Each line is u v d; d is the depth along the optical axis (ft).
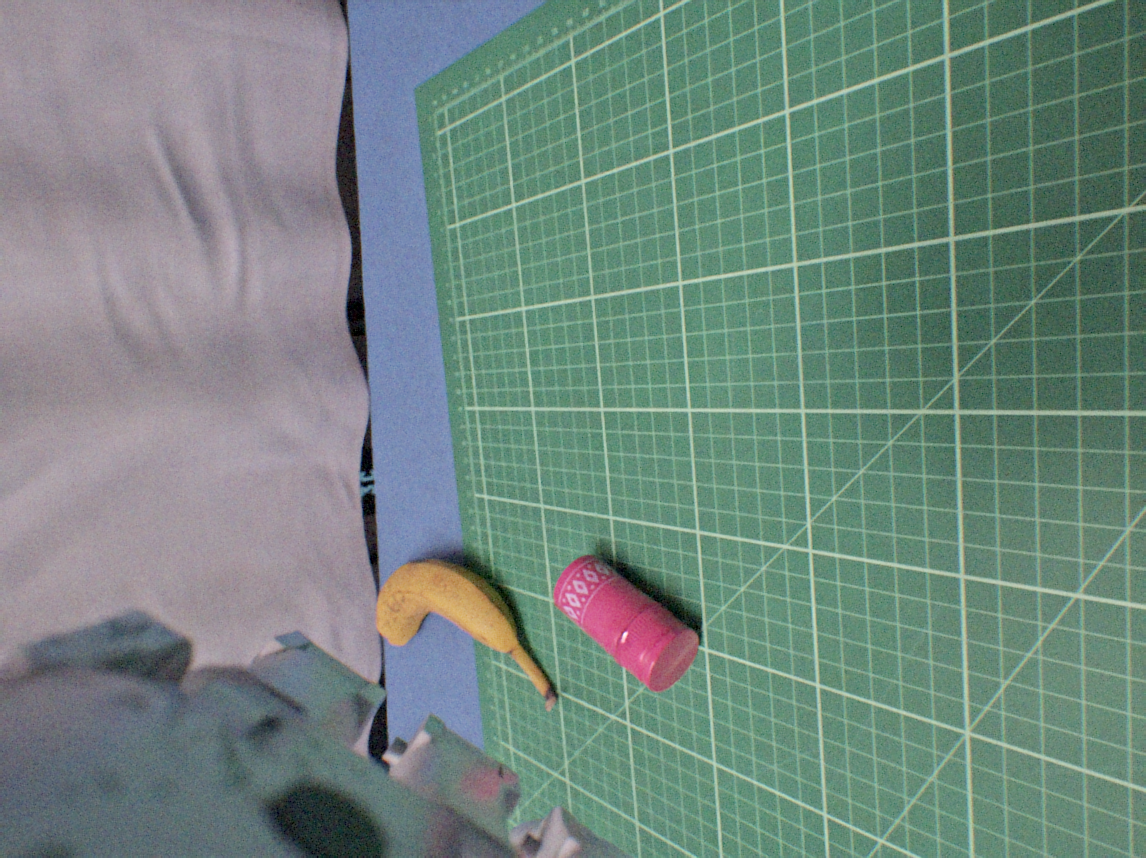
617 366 1.048
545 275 1.139
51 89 1.267
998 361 0.676
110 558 1.443
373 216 1.542
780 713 0.917
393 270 1.510
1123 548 0.624
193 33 1.351
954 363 0.705
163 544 1.503
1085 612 0.652
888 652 0.797
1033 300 0.649
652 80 0.930
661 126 0.929
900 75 0.706
